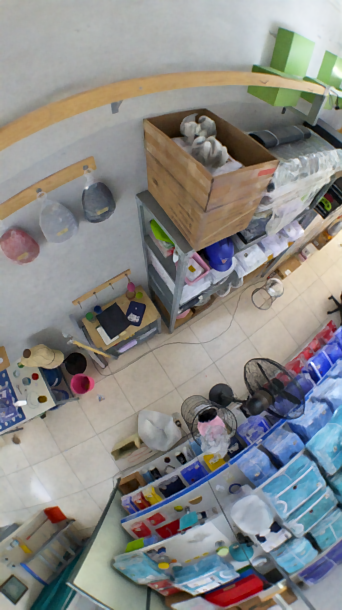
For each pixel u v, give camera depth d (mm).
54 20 222
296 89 671
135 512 1586
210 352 2824
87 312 2130
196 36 472
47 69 400
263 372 1645
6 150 576
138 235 1564
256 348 2838
